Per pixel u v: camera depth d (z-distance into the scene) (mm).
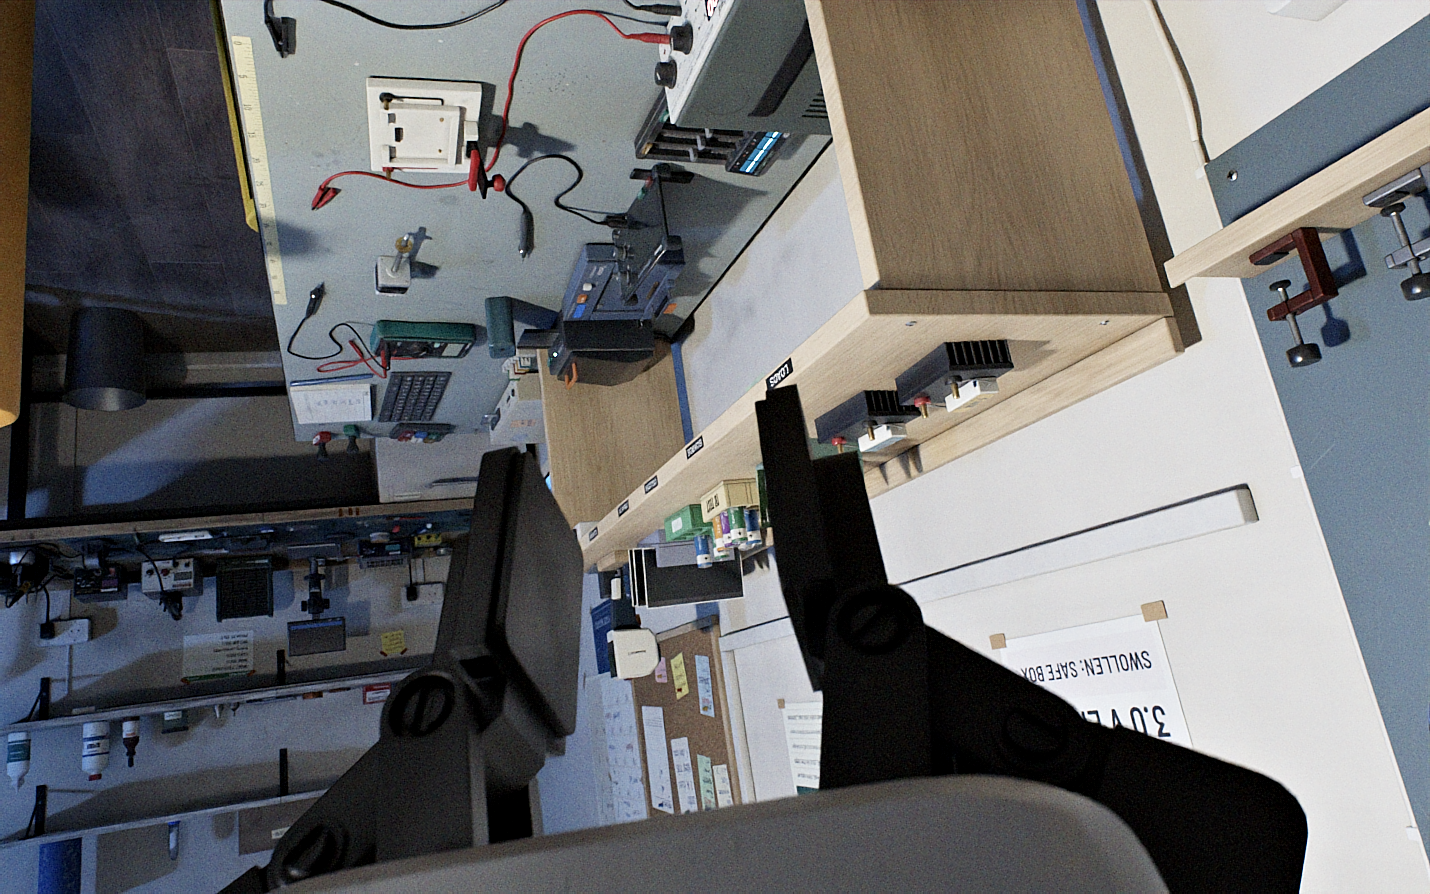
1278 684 677
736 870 86
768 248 1429
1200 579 735
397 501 2895
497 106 1039
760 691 1524
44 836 2742
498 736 130
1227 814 100
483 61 965
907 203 668
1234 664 710
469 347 1603
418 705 127
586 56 981
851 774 105
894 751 106
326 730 3217
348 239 1267
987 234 684
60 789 2930
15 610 3030
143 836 2963
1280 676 675
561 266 1436
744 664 1580
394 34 909
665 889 87
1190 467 739
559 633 153
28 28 1020
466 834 111
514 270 1426
